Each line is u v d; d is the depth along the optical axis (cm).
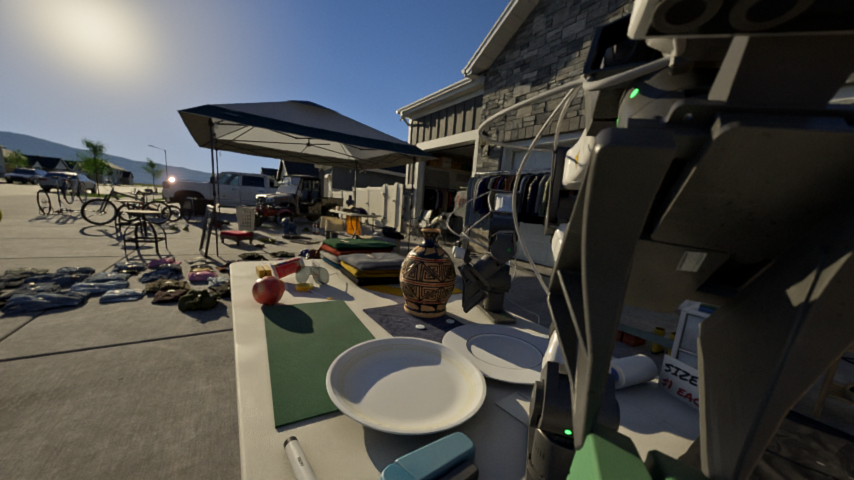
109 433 129.4
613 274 11.1
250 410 45.2
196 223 908.6
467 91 765.8
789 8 7.5
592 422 11.8
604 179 10.0
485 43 648.7
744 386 10.9
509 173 700.3
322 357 61.1
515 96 639.9
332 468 36.6
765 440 10.0
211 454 123.0
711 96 10.8
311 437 41.1
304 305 89.3
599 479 8.4
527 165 664.0
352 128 615.4
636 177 9.6
